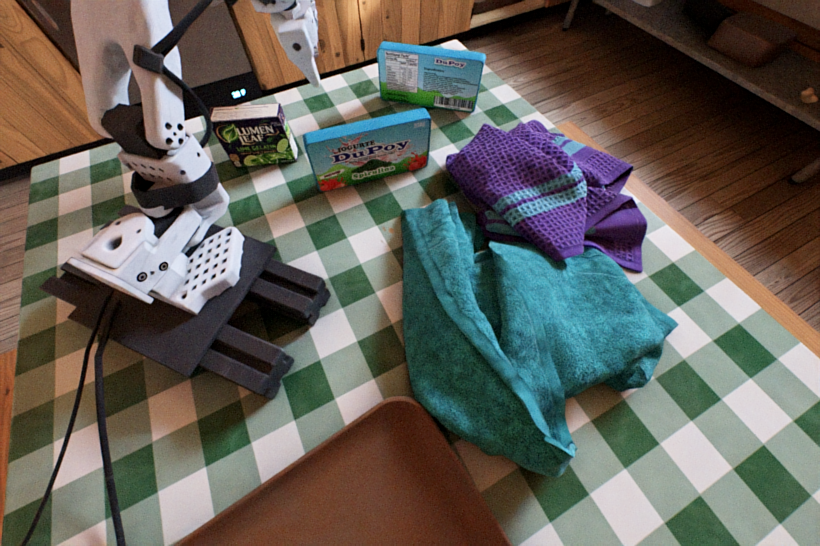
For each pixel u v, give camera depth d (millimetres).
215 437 286
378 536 247
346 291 353
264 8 363
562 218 347
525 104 505
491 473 269
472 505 249
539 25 2060
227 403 299
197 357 274
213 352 282
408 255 352
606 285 320
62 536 254
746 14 1447
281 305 306
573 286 328
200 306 292
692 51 1495
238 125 392
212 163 290
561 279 325
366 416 273
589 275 332
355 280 360
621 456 274
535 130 457
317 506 257
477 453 277
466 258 331
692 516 253
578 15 2114
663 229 386
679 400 294
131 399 302
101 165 455
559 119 1613
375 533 248
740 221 1293
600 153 420
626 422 286
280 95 527
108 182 438
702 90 1708
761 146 1498
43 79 1207
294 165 448
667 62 1838
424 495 260
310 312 314
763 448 275
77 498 266
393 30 1652
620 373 286
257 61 1481
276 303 307
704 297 343
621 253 367
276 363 282
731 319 331
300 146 467
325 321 337
